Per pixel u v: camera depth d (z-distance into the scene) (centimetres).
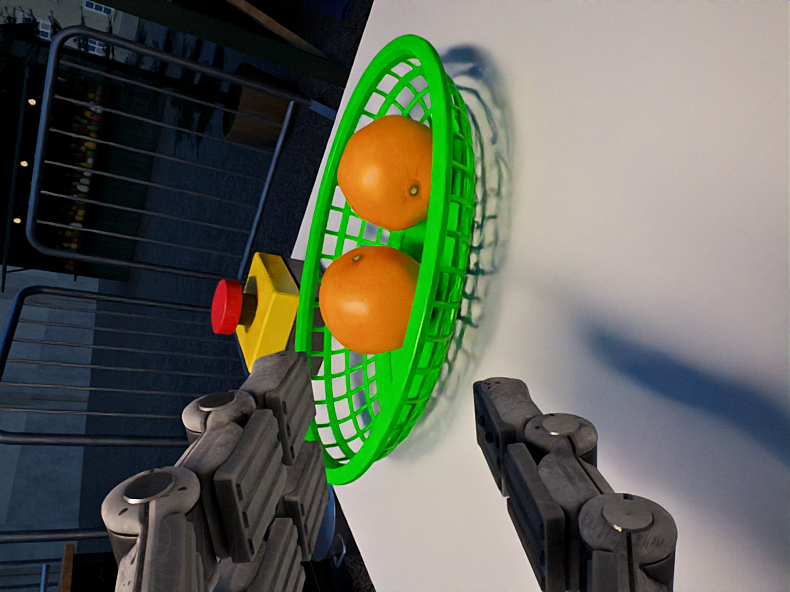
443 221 22.8
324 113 236.3
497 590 23.2
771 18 16.7
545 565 9.4
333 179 34.4
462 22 32.1
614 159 21.3
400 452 31.2
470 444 26.1
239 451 9.7
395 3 40.3
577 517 9.2
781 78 16.2
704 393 17.0
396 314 26.8
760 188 16.4
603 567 7.9
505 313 25.4
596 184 21.9
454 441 27.2
